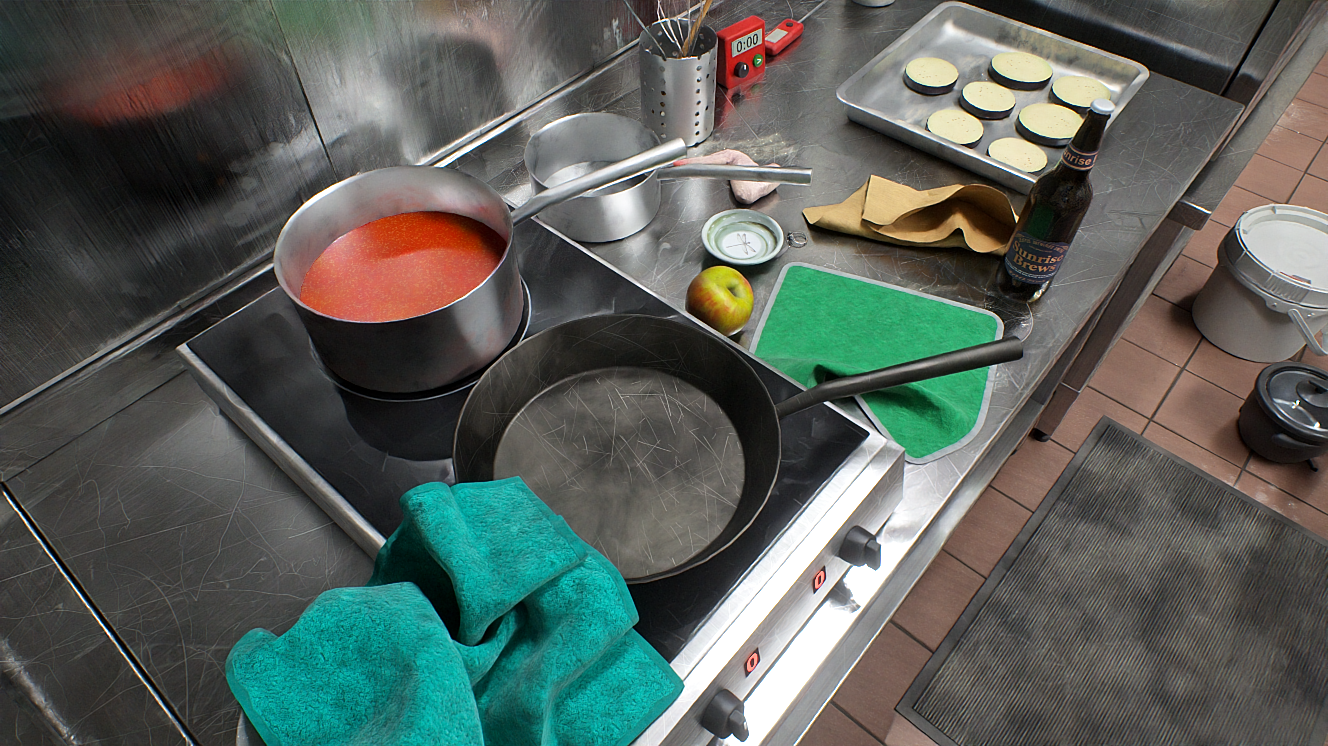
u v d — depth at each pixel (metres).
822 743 1.478
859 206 1.028
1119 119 1.167
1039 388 1.682
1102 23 1.299
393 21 0.865
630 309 0.812
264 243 0.885
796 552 0.655
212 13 0.725
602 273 0.844
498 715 0.574
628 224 0.992
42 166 0.686
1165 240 1.412
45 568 0.734
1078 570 1.682
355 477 0.691
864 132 1.146
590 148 1.080
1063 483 1.815
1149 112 1.178
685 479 0.684
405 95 0.924
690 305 0.875
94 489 0.785
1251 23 1.170
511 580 0.562
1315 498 1.798
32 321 0.744
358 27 0.838
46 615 0.706
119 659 0.683
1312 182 2.483
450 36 0.929
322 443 0.712
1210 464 1.850
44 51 0.646
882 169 1.095
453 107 0.985
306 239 0.767
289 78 0.810
